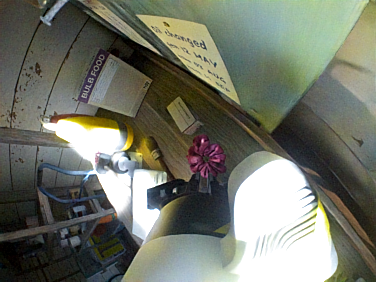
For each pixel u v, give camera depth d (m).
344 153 0.182
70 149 0.790
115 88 0.387
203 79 0.188
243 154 0.343
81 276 1.235
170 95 0.456
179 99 0.368
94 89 0.332
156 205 0.135
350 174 0.200
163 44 0.152
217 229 0.059
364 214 0.217
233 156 0.353
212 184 0.177
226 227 0.058
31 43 0.279
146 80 0.469
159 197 0.146
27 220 0.552
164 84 0.472
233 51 0.064
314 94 0.158
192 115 0.348
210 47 0.076
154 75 0.499
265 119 0.132
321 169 0.368
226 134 0.366
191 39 0.083
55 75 0.455
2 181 0.422
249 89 0.097
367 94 0.072
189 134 0.397
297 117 0.269
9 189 0.484
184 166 0.412
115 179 0.501
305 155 0.424
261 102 0.101
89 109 0.732
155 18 0.081
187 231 0.059
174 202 0.095
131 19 0.120
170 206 0.092
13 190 0.517
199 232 0.058
